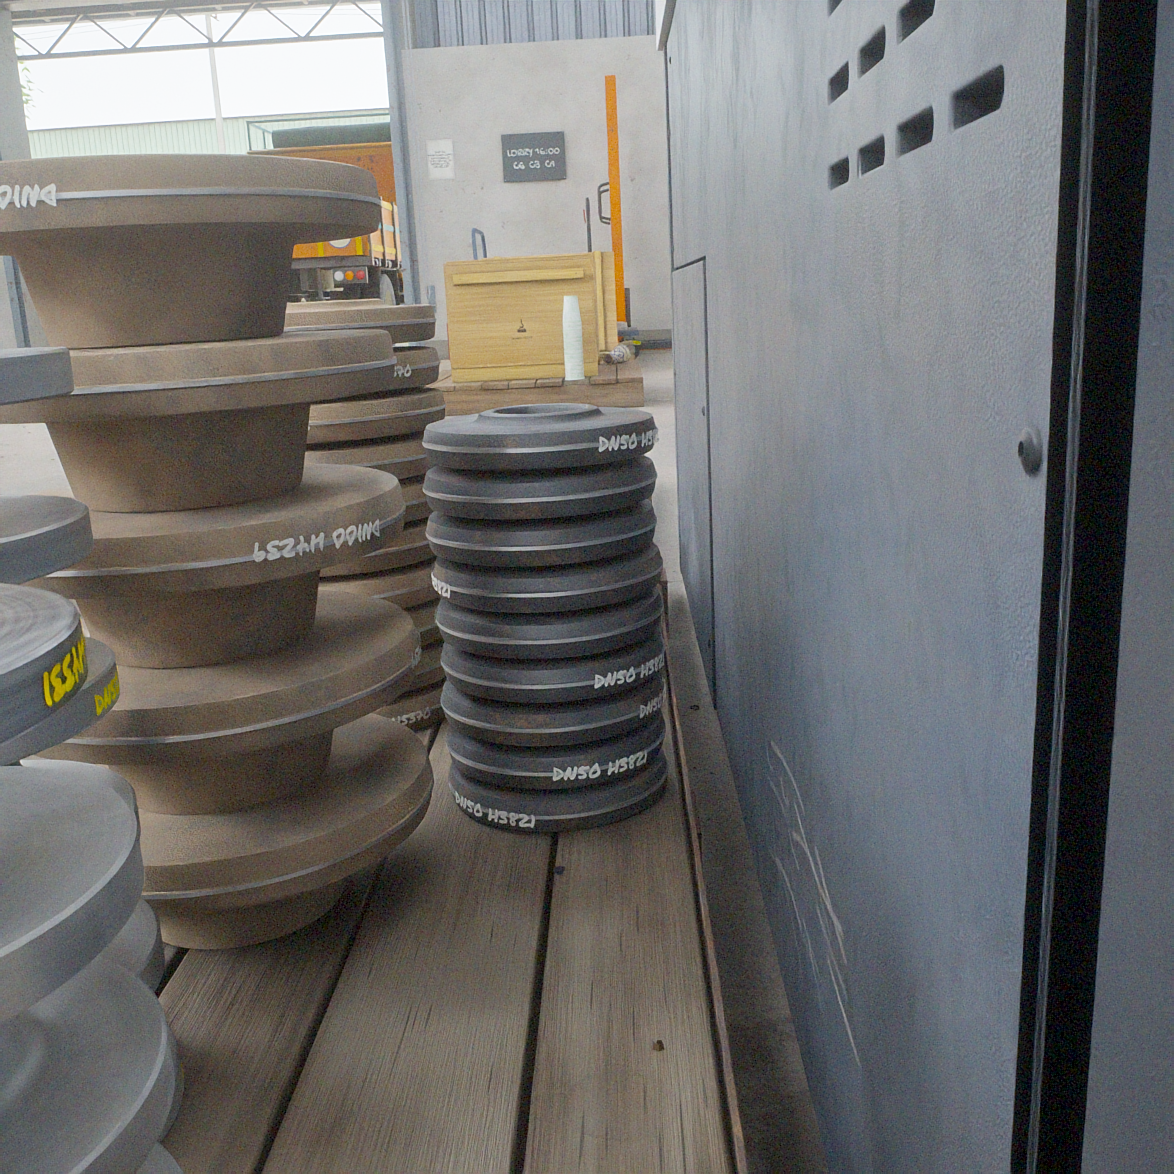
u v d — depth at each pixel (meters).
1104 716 0.236
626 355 5.667
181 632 0.600
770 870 0.764
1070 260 0.218
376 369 0.604
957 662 0.307
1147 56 0.205
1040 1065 0.257
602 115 9.114
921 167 0.320
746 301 0.764
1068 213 0.218
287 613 0.631
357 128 13.958
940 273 0.306
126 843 0.310
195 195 0.510
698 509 1.302
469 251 9.389
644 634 0.771
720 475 1.026
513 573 0.741
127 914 0.302
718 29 0.868
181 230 0.540
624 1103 0.511
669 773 0.861
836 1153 0.538
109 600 0.596
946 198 0.298
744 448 0.816
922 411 0.331
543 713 0.755
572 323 4.704
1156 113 0.208
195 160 0.508
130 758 0.558
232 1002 0.600
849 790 0.470
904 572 0.361
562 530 0.723
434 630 0.969
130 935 0.510
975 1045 0.303
